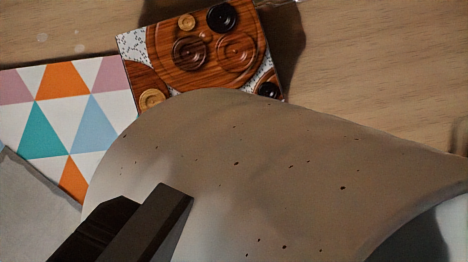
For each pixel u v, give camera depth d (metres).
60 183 0.362
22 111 0.365
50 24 0.367
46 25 0.367
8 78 0.366
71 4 0.365
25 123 0.365
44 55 0.367
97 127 0.360
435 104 0.343
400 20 0.346
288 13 0.352
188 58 0.324
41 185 0.362
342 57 0.349
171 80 0.323
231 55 0.323
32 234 0.363
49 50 0.367
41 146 0.363
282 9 0.352
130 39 0.325
